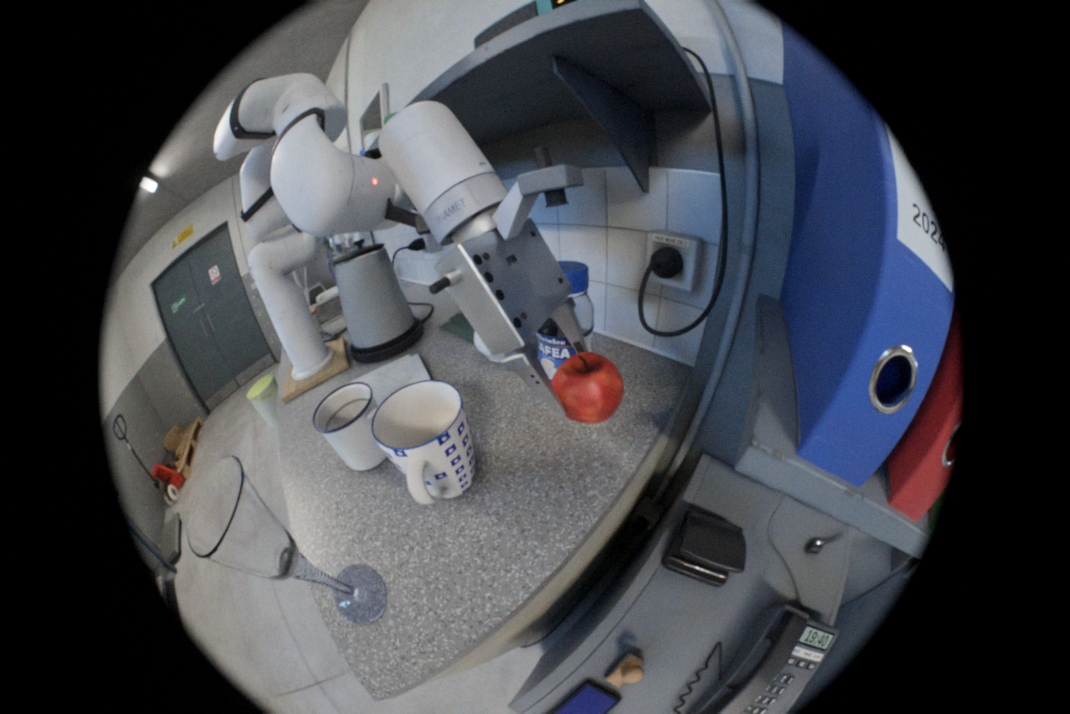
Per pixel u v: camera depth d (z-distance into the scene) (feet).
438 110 0.452
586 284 0.982
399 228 2.873
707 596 0.777
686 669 0.492
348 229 0.554
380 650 0.372
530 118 0.962
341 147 3.219
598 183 1.132
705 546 0.838
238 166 3.237
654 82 0.456
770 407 0.380
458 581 0.593
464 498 0.828
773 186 0.585
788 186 0.531
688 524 0.977
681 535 1.032
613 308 1.494
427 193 0.540
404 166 0.506
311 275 8.607
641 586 0.920
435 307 2.304
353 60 1.493
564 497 0.807
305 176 0.363
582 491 0.818
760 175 0.600
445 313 2.151
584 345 0.944
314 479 0.868
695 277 0.991
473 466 0.820
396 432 0.787
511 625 0.644
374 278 1.418
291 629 1.447
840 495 0.201
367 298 1.436
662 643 0.651
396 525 0.737
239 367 7.125
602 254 1.358
